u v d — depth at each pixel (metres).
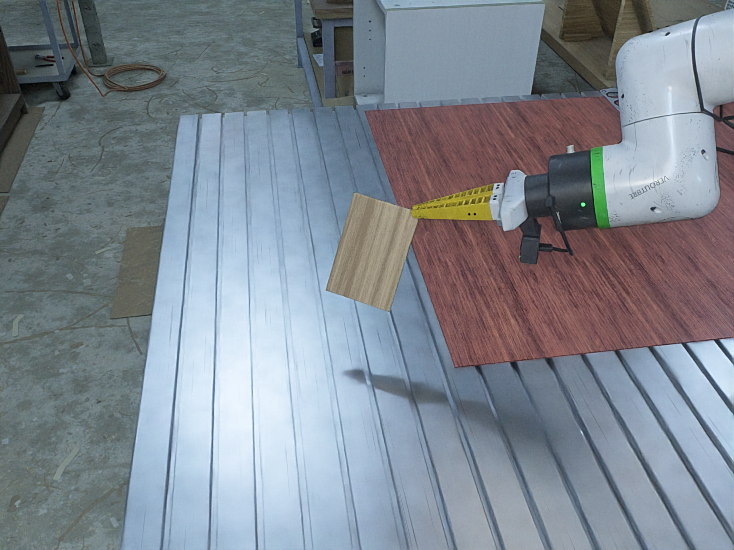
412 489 0.855
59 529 1.745
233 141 1.587
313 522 0.818
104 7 5.101
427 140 1.591
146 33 4.659
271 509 0.832
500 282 1.177
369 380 1.016
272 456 0.893
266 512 0.828
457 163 1.506
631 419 0.944
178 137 1.602
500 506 0.836
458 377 1.005
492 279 1.184
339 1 2.575
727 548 0.794
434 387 0.989
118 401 2.081
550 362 1.040
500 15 1.919
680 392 0.994
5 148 3.342
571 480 0.866
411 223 0.980
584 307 1.127
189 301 1.137
